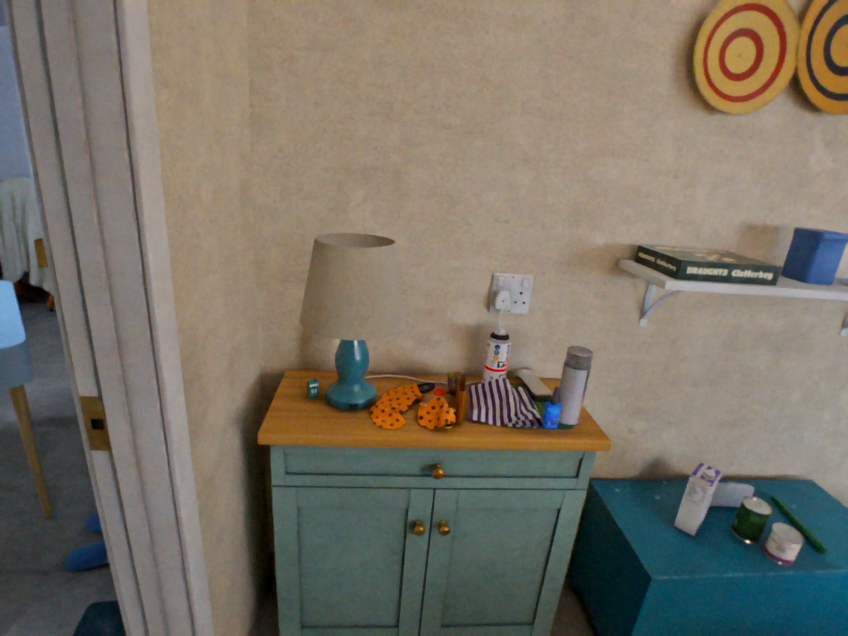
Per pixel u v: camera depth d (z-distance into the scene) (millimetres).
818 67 1156
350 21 1075
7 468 2003
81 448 2181
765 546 1265
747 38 1129
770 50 1136
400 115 1152
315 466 1104
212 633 967
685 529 1320
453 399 1250
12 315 1746
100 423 745
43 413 2425
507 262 1301
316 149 1166
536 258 1303
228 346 1055
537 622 1335
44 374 2816
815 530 1362
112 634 1342
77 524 1749
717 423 1545
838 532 1358
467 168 1207
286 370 1339
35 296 4133
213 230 923
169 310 710
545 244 1292
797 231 1227
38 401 2528
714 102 1153
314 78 1110
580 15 1103
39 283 3754
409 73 1121
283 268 1262
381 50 1100
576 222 1276
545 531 1226
